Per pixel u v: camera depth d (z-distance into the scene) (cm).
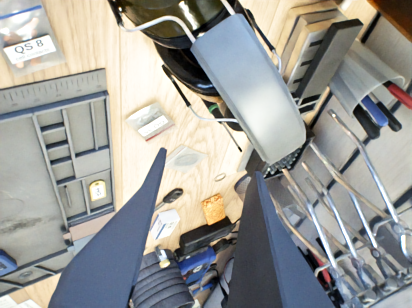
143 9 25.5
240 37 21.9
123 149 53.3
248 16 34.2
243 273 16.9
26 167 46.7
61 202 54.7
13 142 42.5
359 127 64.2
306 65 49.4
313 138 69.8
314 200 80.9
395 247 64.9
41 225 58.6
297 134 25.5
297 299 13.4
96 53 38.5
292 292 13.6
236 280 17.5
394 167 60.5
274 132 24.3
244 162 73.9
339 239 77.3
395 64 55.2
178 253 96.4
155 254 90.6
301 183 82.9
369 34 57.5
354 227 72.5
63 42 35.9
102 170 53.3
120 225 13.5
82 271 11.8
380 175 63.4
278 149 25.9
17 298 76.2
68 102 40.9
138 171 59.7
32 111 39.6
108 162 52.4
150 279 87.4
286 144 25.8
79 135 46.5
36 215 55.8
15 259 63.1
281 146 25.7
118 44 38.9
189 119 55.0
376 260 64.8
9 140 42.0
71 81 39.5
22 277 68.8
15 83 37.1
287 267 14.4
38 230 59.3
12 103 38.4
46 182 50.8
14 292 73.5
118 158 54.5
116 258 12.5
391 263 62.2
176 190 69.9
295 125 24.7
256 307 15.0
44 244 63.6
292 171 84.5
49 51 34.7
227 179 77.9
